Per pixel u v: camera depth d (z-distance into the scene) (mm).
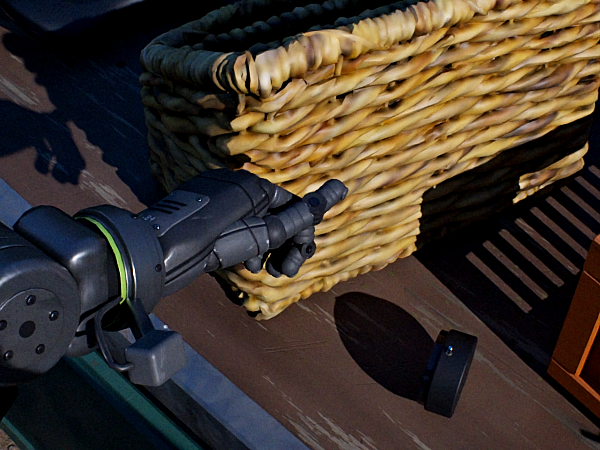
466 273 868
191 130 763
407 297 850
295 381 796
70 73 1022
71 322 497
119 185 925
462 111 774
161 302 842
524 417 778
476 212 876
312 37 653
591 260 685
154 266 532
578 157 889
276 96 655
